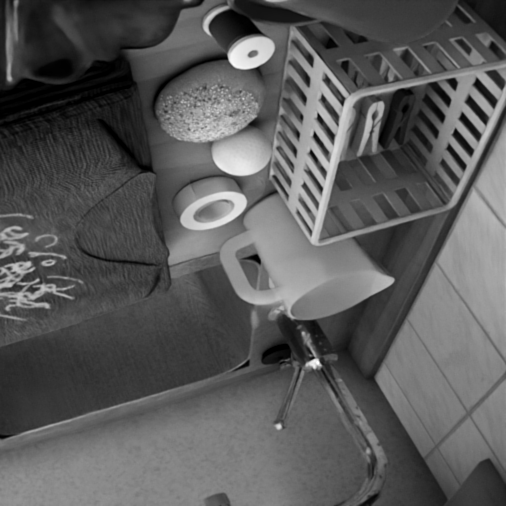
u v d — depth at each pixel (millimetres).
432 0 445
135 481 1058
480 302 786
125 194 551
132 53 507
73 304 647
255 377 1152
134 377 1077
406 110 656
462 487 870
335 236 662
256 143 592
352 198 688
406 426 1109
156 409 1121
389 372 1095
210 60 540
